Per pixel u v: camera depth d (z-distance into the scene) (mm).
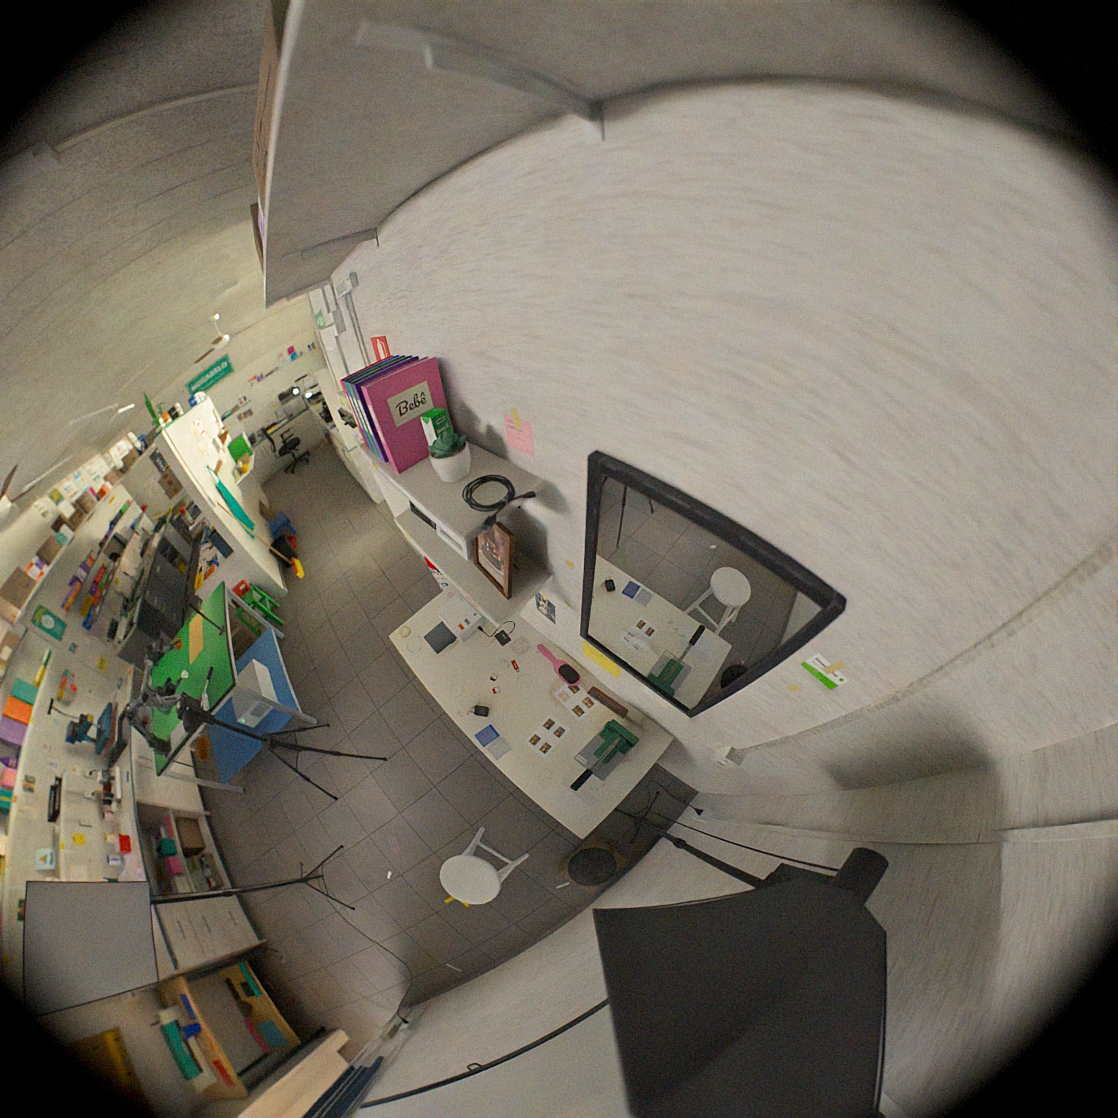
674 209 140
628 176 129
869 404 143
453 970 565
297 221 165
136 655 1183
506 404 536
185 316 680
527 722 1072
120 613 1155
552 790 892
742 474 306
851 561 237
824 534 255
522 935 805
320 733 1646
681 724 869
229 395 2970
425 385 586
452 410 687
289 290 544
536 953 630
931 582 146
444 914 882
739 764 660
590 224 201
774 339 181
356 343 853
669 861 861
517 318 376
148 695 482
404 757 1600
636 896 748
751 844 548
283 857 902
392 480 679
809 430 211
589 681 1160
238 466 2303
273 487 3940
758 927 104
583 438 462
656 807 1334
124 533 1505
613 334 304
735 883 431
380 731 1705
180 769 895
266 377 3297
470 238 295
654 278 218
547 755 985
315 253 315
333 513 3197
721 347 228
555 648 1259
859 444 172
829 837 294
